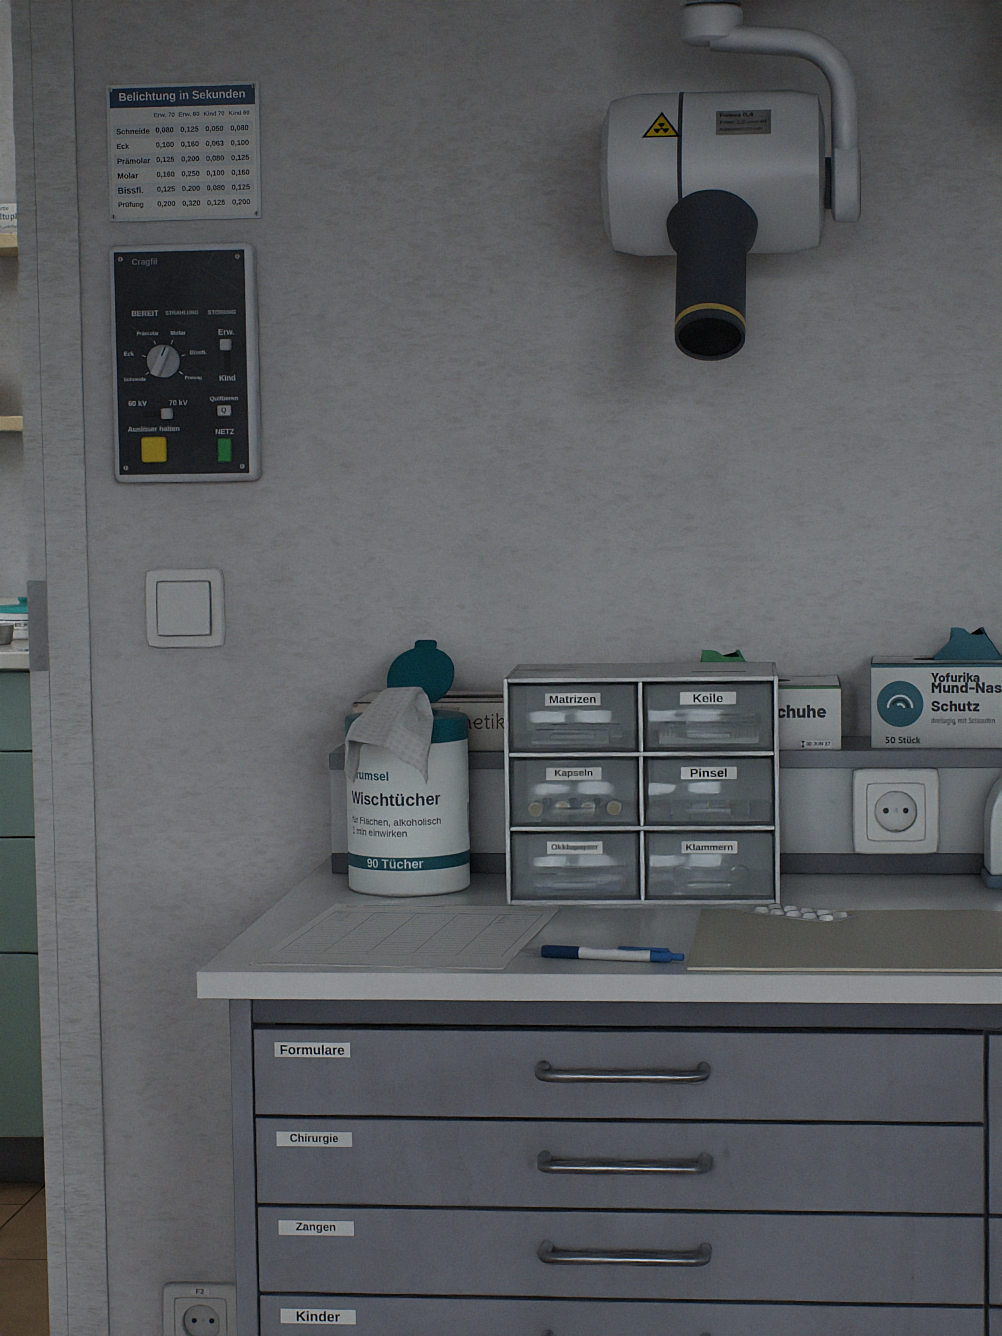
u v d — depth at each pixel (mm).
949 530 2809
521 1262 2274
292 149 2849
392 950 2340
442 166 2834
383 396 2860
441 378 2852
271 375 2871
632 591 2849
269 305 2865
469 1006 2265
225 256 2828
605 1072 2216
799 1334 2254
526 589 2861
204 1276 2958
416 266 2846
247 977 2259
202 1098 2942
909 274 2793
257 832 2912
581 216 2823
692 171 2561
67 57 2861
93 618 2912
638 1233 2262
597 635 2856
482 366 2847
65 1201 2962
